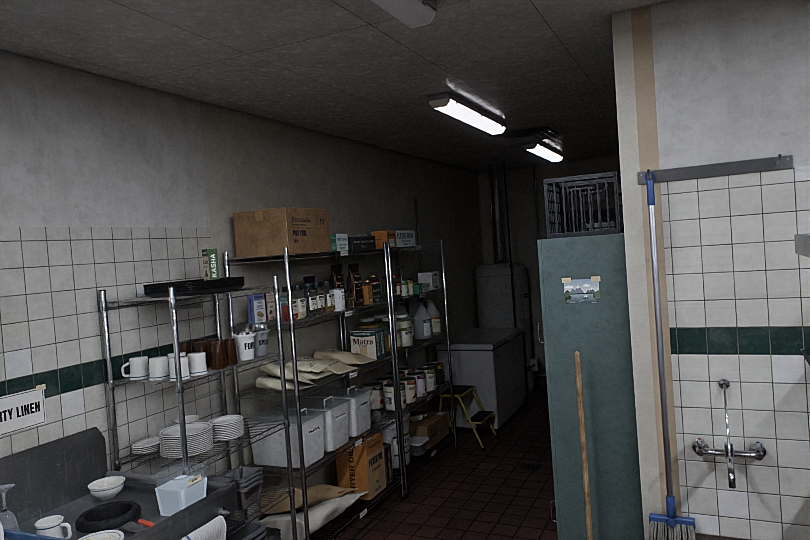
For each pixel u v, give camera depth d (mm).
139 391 3048
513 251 7743
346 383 4703
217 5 2231
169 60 2788
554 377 2859
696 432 2560
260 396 3861
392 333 4520
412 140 5265
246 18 2367
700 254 2517
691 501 2583
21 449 2522
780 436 2439
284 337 4111
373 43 2748
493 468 5069
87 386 2798
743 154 2437
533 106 4278
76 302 2770
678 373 2575
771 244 2415
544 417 6413
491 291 7193
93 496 2661
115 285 2956
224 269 3630
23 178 2587
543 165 7534
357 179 5110
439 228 6667
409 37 2704
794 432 2420
